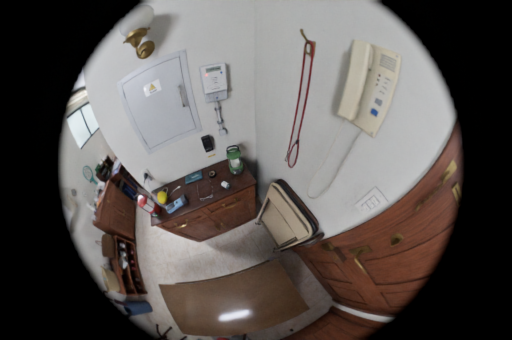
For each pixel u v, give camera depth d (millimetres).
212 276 828
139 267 560
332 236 454
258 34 333
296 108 385
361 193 279
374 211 232
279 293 502
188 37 228
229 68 457
